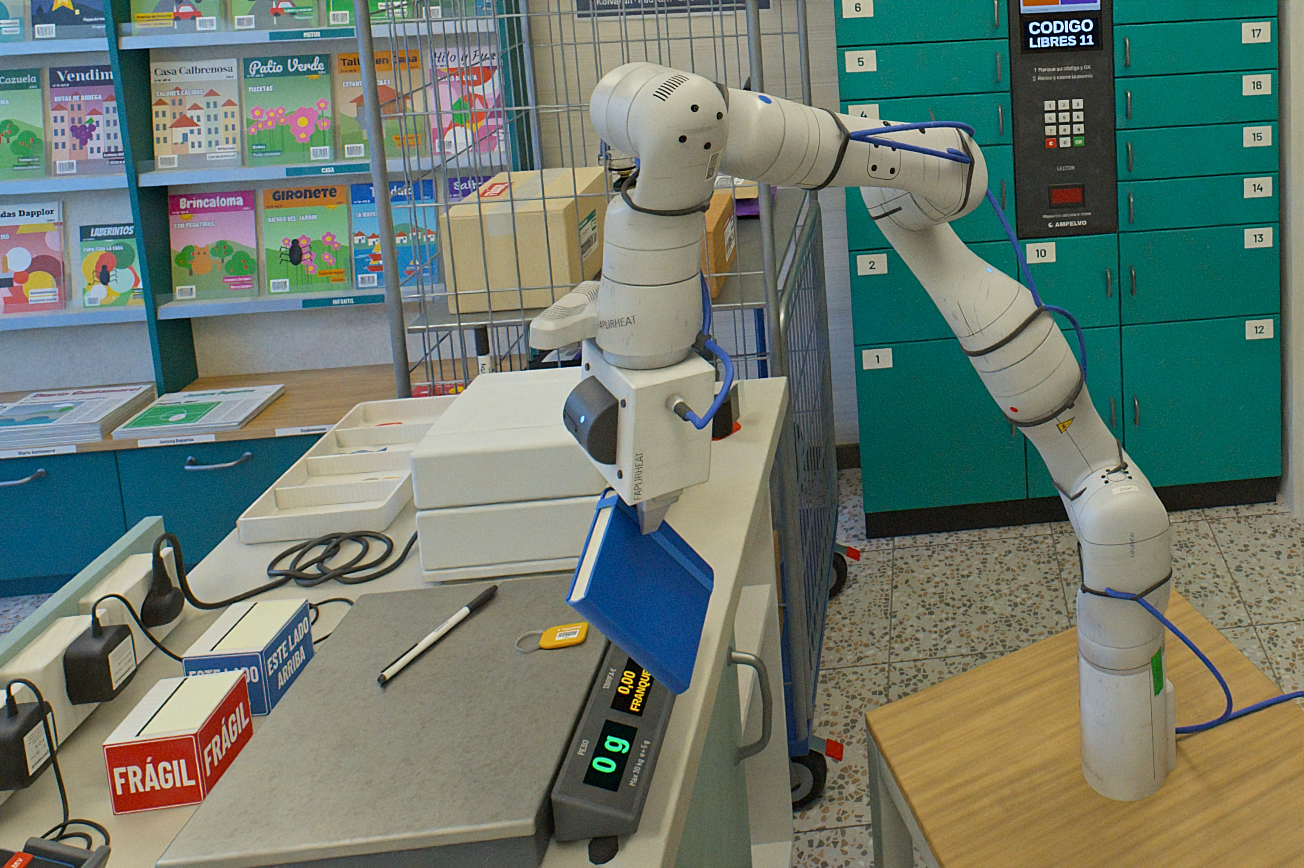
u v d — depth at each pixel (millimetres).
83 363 2881
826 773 2008
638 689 1040
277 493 1418
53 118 2758
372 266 2862
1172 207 2726
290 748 955
